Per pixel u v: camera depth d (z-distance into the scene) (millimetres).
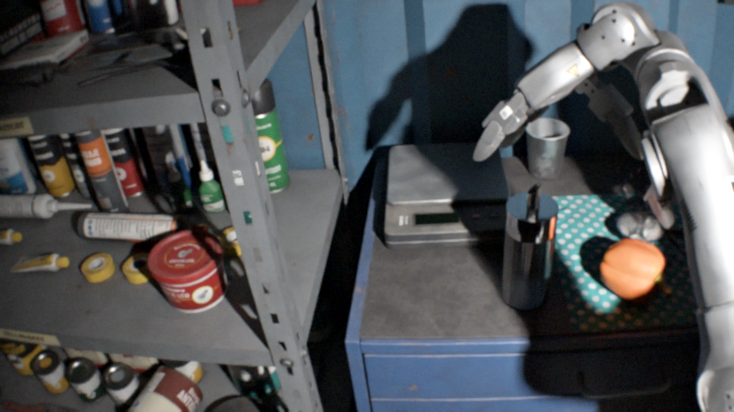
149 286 882
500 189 901
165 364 1149
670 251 797
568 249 831
